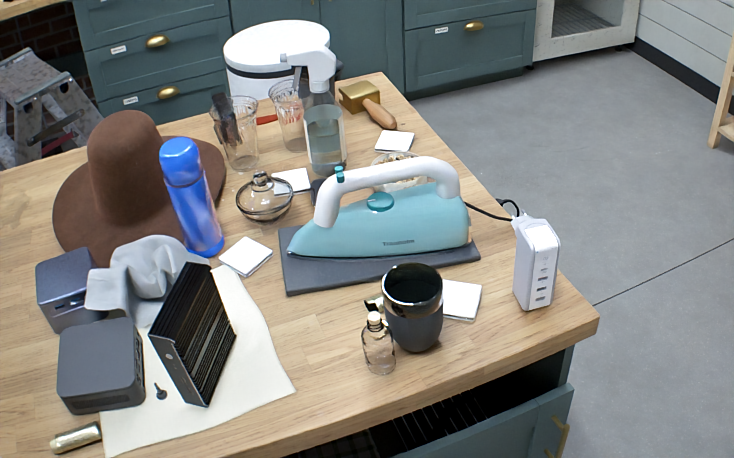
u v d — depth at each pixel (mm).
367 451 1099
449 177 927
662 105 3048
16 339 717
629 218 2313
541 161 2596
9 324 737
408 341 770
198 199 864
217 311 736
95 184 919
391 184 1055
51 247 894
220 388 721
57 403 646
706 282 2039
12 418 604
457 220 935
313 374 760
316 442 709
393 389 753
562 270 2072
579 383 1688
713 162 2649
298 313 846
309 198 1064
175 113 2301
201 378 678
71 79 1514
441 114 2872
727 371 1719
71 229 928
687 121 2931
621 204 2381
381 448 1117
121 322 733
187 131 1222
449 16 2734
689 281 2042
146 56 2115
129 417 656
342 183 870
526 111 2929
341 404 726
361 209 914
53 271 761
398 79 2774
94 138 918
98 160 896
